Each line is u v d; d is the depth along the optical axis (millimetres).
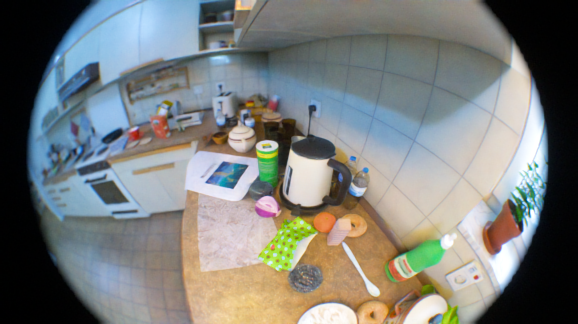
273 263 317
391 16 146
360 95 437
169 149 874
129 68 610
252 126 826
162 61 718
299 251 357
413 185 317
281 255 328
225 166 661
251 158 716
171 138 886
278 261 320
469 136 162
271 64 1216
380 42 290
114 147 739
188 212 444
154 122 808
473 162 159
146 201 1055
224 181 580
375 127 415
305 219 457
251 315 205
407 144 321
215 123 1082
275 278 298
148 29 498
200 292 234
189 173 610
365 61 368
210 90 1268
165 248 959
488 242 89
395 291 227
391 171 385
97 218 892
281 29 387
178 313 483
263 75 1354
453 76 157
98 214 848
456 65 138
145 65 653
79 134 714
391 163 382
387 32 243
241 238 389
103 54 383
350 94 478
